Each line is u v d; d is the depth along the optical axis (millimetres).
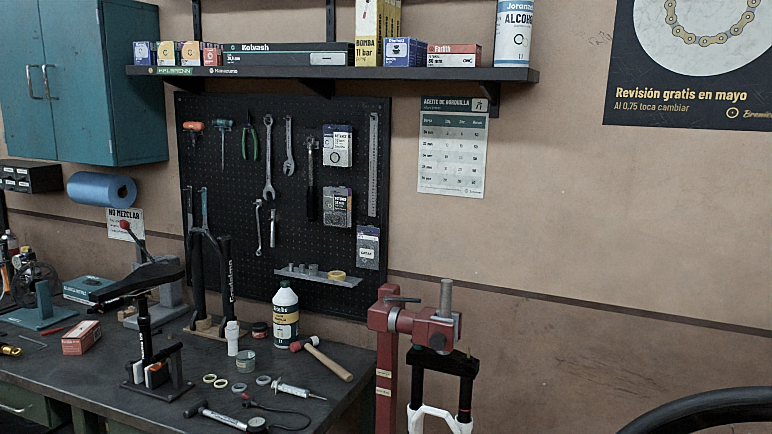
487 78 1271
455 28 1492
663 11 1288
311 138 1701
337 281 1705
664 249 1402
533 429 1659
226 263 1805
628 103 1360
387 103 1599
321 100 1684
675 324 1430
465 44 1367
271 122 1760
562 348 1568
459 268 1642
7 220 2479
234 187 1894
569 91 1411
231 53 1566
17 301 1911
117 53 1748
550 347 1581
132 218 2152
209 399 1505
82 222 2283
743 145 1284
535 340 1595
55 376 1603
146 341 1523
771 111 1246
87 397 1500
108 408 1460
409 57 1357
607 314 1495
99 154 1799
